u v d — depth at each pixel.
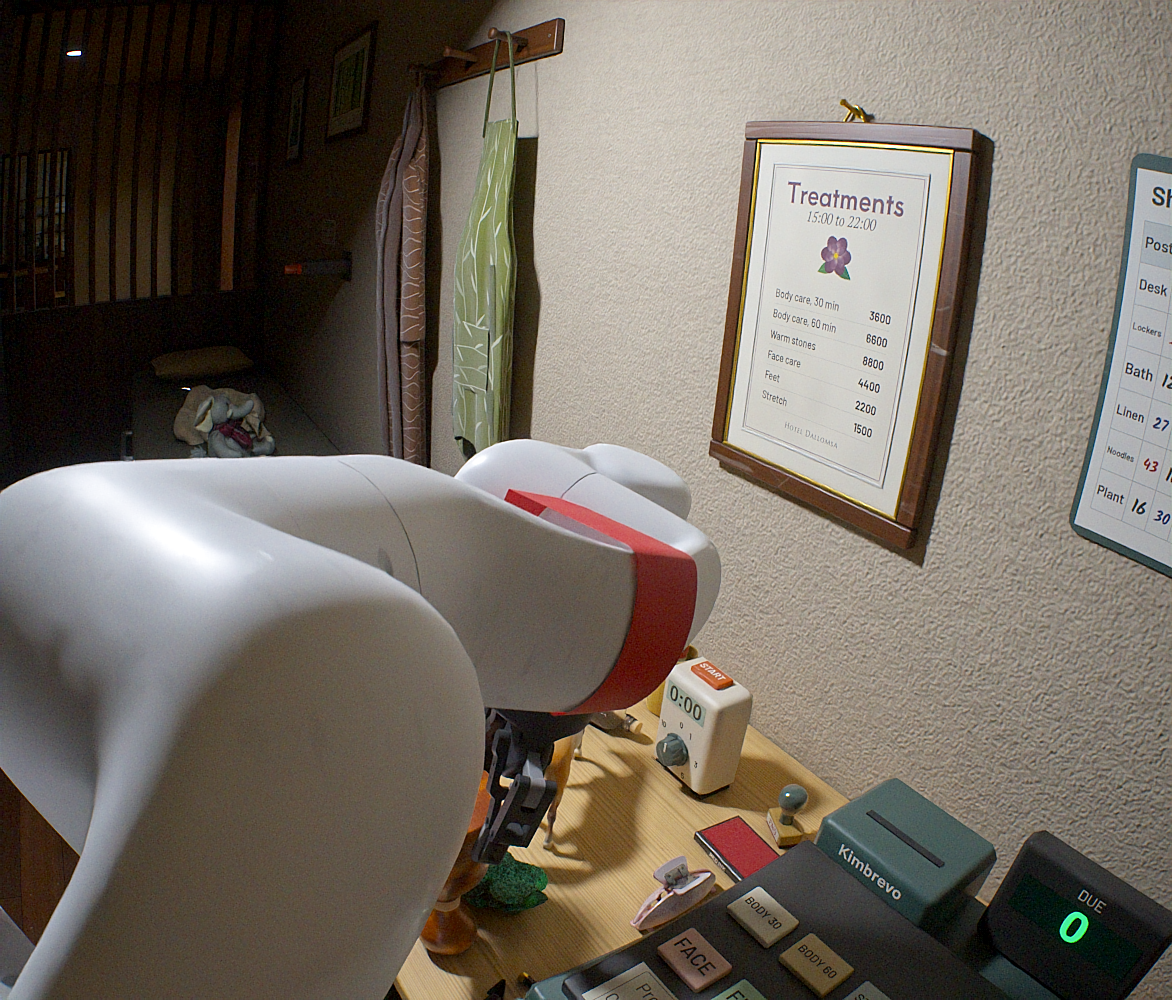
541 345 1.263
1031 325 0.573
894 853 0.515
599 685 0.293
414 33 1.602
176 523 0.130
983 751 0.656
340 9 2.135
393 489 0.233
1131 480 0.508
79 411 3.100
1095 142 0.483
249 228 3.762
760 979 0.446
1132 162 0.457
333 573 0.125
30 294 2.787
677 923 0.497
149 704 0.096
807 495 0.804
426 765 0.124
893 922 0.476
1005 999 0.395
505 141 1.175
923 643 0.712
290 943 0.094
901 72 0.627
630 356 1.063
